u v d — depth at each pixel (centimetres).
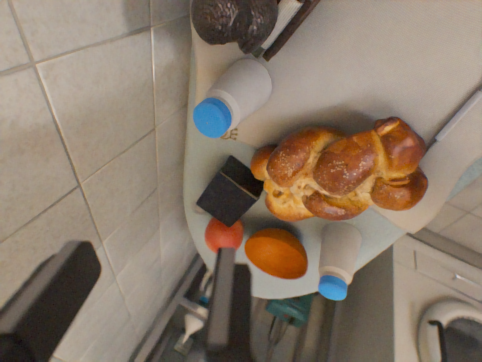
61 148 27.3
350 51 26.0
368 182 29.2
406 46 23.9
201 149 43.5
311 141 29.4
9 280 28.6
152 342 99.6
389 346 95.4
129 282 62.4
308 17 25.6
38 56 21.2
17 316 7.4
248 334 7.5
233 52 30.9
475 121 25.4
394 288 109.0
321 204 30.8
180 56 40.1
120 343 77.6
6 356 7.0
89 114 28.7
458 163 28.4
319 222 43.0
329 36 25.9
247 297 8.5
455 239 137.1
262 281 64.2
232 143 39.9
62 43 22.5
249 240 45.3
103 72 27.9
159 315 112.6
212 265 70.0
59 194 29.8
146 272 70.8
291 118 33.2
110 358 75.0
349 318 133.2
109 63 28.2
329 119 31.2
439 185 30.7
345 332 130.6
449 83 24.3
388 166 26.1
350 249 37.8
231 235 46.0
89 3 23.2
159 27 32.9
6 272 27.8
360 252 43.6
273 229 44.6
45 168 26.5
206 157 44.3
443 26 22.1
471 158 27.6
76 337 49.5
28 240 28.6
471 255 133.2
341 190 28.3
